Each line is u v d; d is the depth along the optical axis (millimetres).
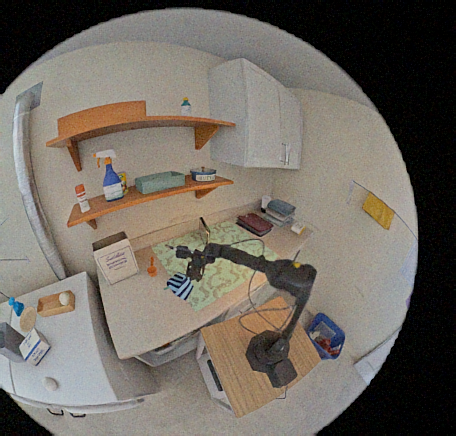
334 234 906
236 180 1124
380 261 413
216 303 651
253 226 1057
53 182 516
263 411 518
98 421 400
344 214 758
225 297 674
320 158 789
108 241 718
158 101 555
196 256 593
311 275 273
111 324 560
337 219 842
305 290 258
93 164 596
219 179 791
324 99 382
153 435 398
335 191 780
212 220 1186
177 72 463
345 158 553
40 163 421
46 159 432
